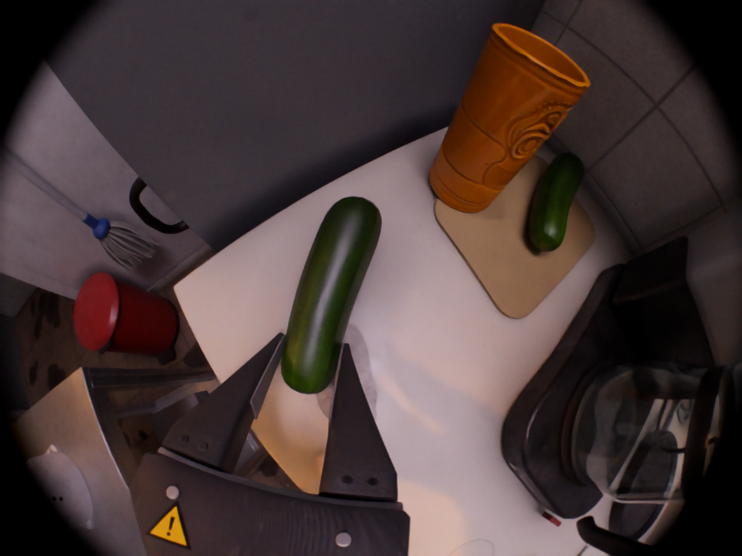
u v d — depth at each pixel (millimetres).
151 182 130
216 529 52
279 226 228
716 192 118
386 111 235
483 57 121
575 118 250
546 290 231
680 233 187
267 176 212
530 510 162
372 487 84
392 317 213
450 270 231
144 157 113
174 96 98
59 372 772
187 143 130
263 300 206
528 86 109
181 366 937
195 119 120
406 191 253
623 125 196
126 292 676
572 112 249
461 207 239
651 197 210
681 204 171
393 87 208
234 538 51
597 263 257
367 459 97
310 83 155
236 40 94
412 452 180
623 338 190
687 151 134
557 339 220
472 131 164
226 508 61
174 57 79
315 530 61
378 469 92
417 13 137
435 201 253
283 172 222
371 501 83
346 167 281
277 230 226
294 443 174
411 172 261
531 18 187
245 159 178
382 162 262
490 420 192
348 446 102
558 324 226
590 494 137
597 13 125
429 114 284
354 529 64
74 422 226
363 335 206
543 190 232
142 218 185
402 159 266
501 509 163
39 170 273
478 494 169
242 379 127
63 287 541
